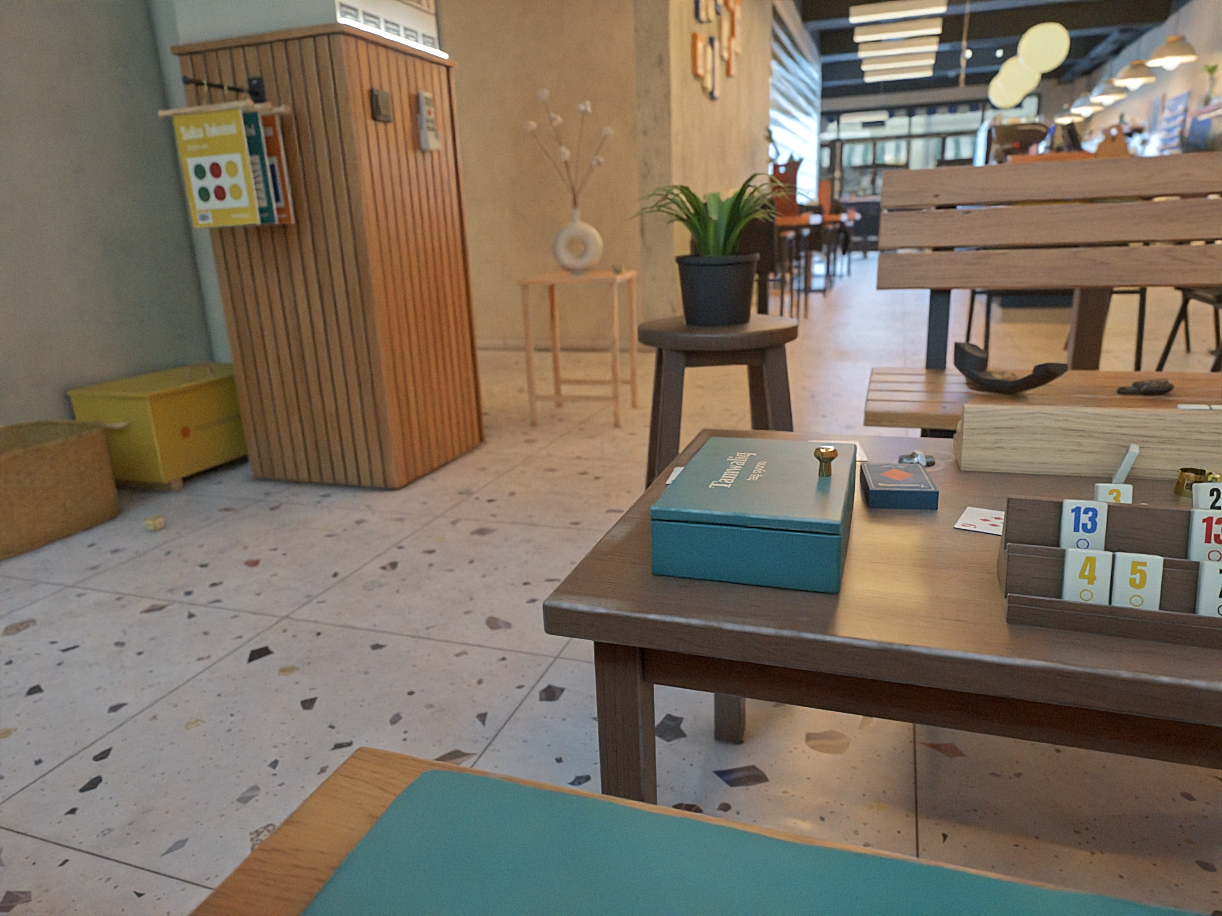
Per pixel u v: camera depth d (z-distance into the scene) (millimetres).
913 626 559
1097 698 502
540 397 3074
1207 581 526
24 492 2010
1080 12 10284
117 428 2441
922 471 831
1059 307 5240
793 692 615
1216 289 2698
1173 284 1402
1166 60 8261
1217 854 939
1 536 1971
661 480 899
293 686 1373
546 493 2317
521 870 313
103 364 2614
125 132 2642
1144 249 1411
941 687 534
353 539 2027
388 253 2284
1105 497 705
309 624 1591
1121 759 1107
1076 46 12336
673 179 4491
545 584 1725
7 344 2327
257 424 2503
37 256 2394
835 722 1214
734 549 627
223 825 1053
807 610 588
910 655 534
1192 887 896
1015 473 873
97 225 2568
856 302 7051
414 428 2460
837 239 8671
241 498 2387
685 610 596
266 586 1773
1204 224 1379
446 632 1536
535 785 430
